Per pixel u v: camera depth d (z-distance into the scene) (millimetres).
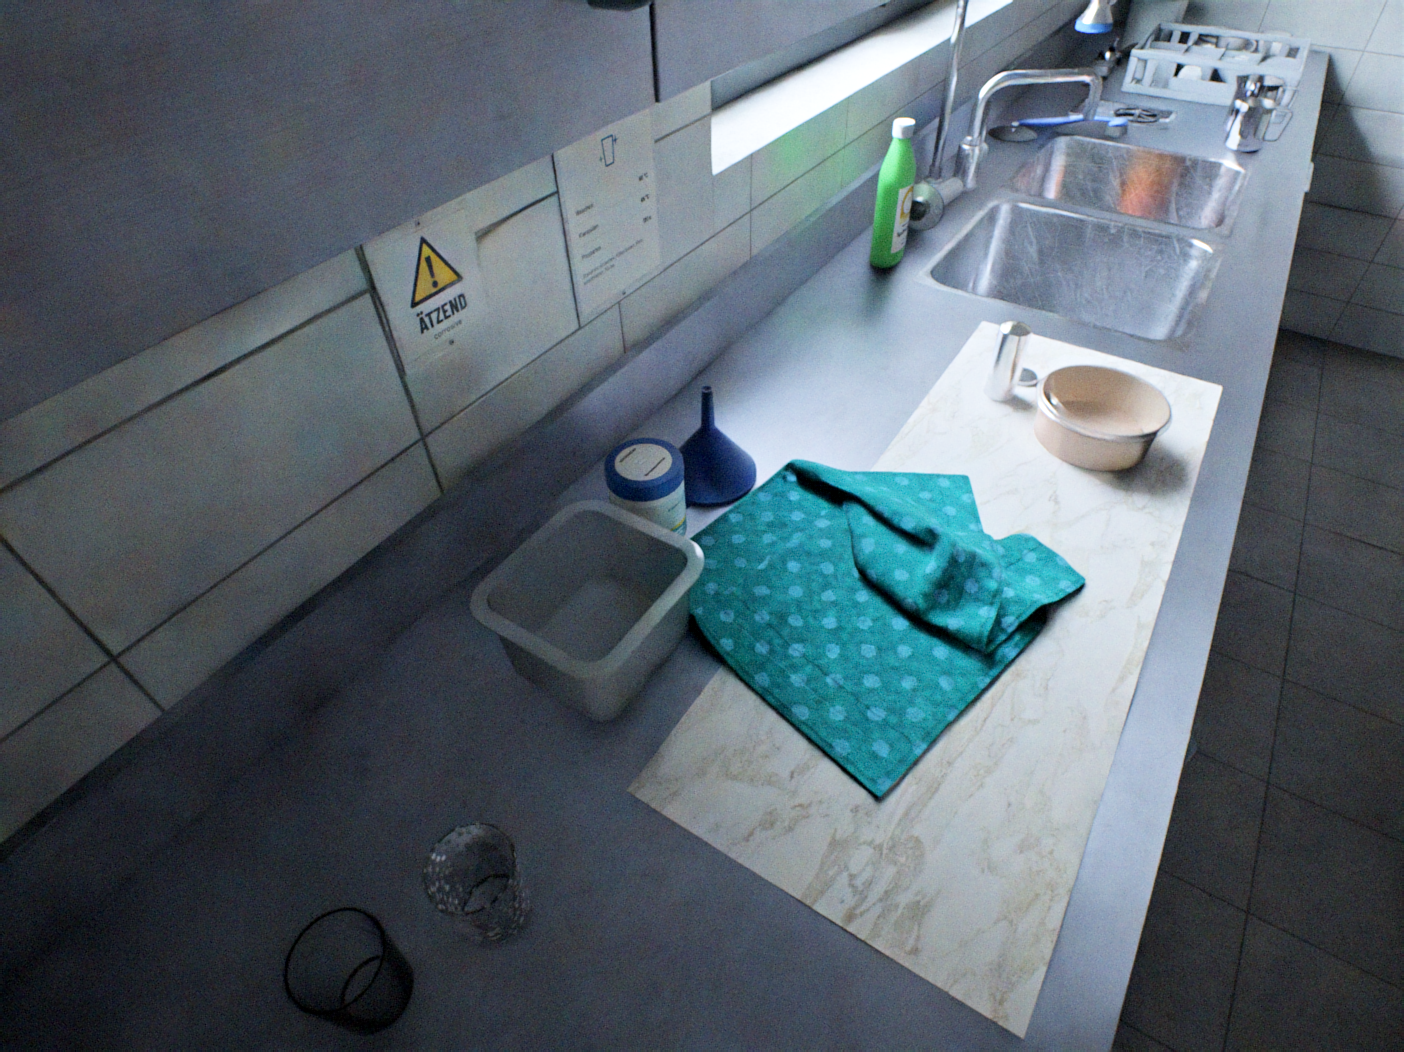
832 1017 517
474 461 792
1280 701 1682
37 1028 521
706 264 1028
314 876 597
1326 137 2395
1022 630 739
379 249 604
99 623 528
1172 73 1912
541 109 288
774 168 1084
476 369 746
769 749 663
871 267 1302
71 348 188
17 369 180
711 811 625
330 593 678
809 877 584
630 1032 515
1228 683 1721
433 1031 518
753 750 663
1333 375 2573
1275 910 1369
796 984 532
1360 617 1838
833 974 536
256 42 198
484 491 795
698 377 1080
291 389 589
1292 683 1713
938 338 1133
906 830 607
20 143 165
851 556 813
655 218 890
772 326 1173
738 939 555
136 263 194
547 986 537
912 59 1348
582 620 775
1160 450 931
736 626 747
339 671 715
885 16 1510
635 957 549
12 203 168
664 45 331
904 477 905
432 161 257
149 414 506
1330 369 2599
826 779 641
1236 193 1491
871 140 1329
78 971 549
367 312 620
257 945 561
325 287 581
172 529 549
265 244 220
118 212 186
